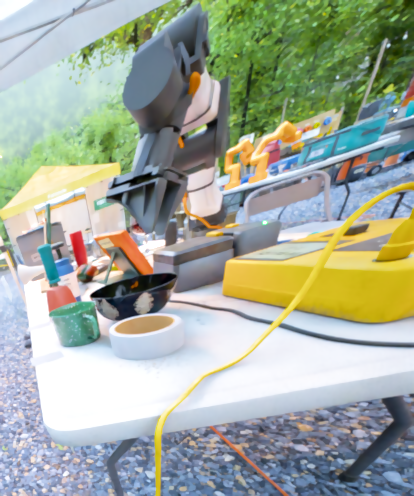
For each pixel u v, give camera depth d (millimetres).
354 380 224
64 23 1237
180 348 356
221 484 790
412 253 252
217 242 476
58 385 374
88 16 1223
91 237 9278
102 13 1217
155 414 264
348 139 2263
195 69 327
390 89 16872
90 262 1227
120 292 532
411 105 2970
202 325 393
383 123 2182
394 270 239
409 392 230
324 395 235
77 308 491
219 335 353
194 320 416
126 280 519
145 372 332
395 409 490
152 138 359
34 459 1140
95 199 6317
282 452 821
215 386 270
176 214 4779
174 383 295
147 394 293
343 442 791
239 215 5189
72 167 6444
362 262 269
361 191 3607
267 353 289
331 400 239
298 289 328
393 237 243
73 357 439
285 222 3422
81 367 399
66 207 8663
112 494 879
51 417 313
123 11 1212
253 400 243
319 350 267
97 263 1301
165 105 318
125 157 10940
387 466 695
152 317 383
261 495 732
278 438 862
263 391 243
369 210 2727
